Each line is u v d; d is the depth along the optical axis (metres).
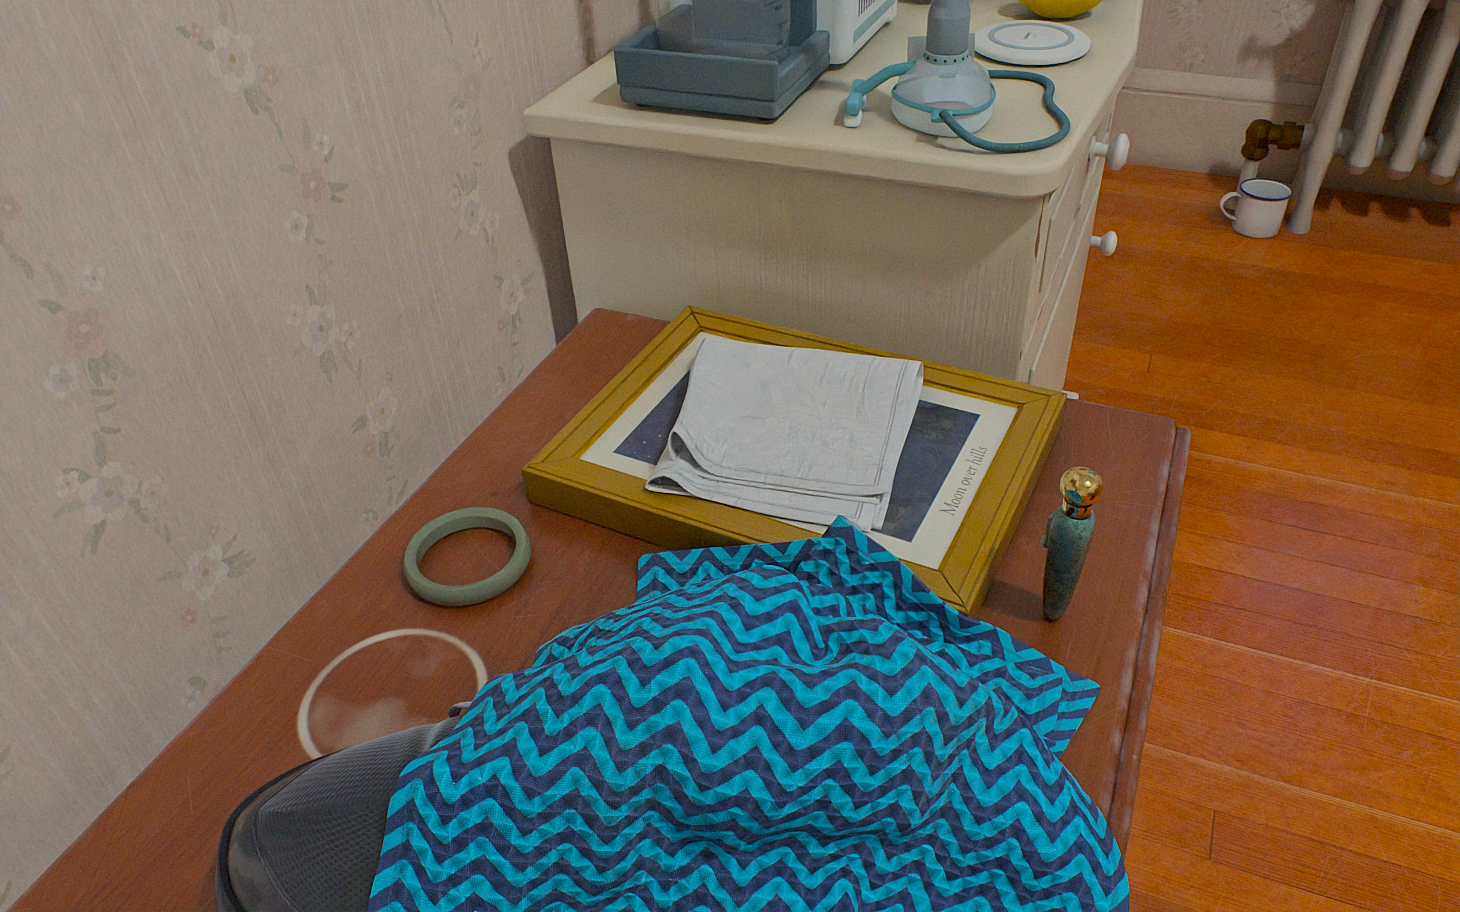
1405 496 1.344
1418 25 1.657
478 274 0.844
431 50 0.733
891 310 0.798
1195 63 2.015
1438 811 1.000
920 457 0.637
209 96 0.575
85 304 0.534
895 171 0.709
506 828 0.391
